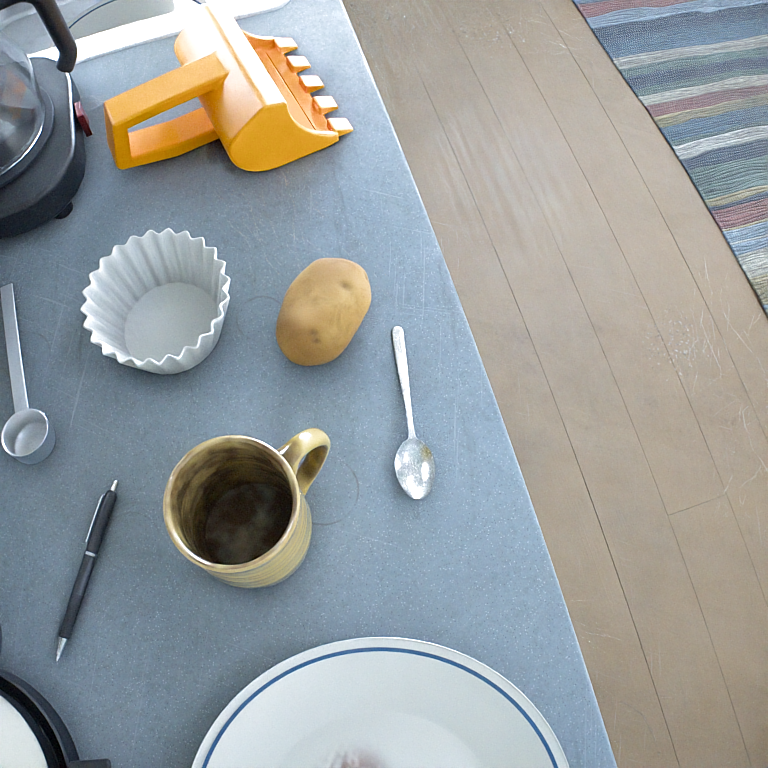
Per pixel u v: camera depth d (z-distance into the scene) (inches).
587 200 68.61
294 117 27.09
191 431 22.99
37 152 25.08
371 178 26.27
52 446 22.38
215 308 24.42
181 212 25.97
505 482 22.18
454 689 19.45
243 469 21.05
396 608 20.92
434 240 25.27
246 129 24.03
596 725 19.50
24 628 20.79
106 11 39.98
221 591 21.18
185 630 20.78
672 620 54.53
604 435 60.21
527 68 75.01
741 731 51.01
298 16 29.55
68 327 24.43
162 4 40.08
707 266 65.84
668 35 76.81
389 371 23.56
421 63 75.39
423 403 23.15
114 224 25.89
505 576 21.17
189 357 22.56
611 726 51.80
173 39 29.31
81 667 20.37
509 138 71.43
